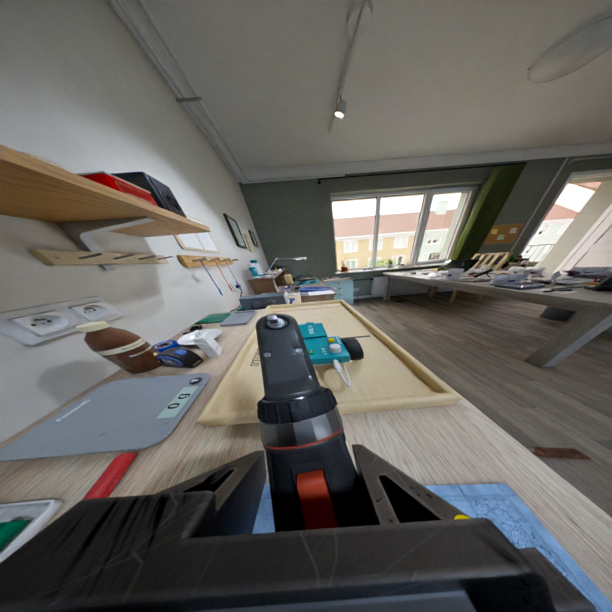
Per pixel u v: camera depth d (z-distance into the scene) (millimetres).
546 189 2205
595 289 934
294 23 738
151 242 528
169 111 829
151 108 694
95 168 416
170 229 435
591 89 1190
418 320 1954
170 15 686
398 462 161
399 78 1008
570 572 100
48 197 217
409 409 215
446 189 2213
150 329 455
